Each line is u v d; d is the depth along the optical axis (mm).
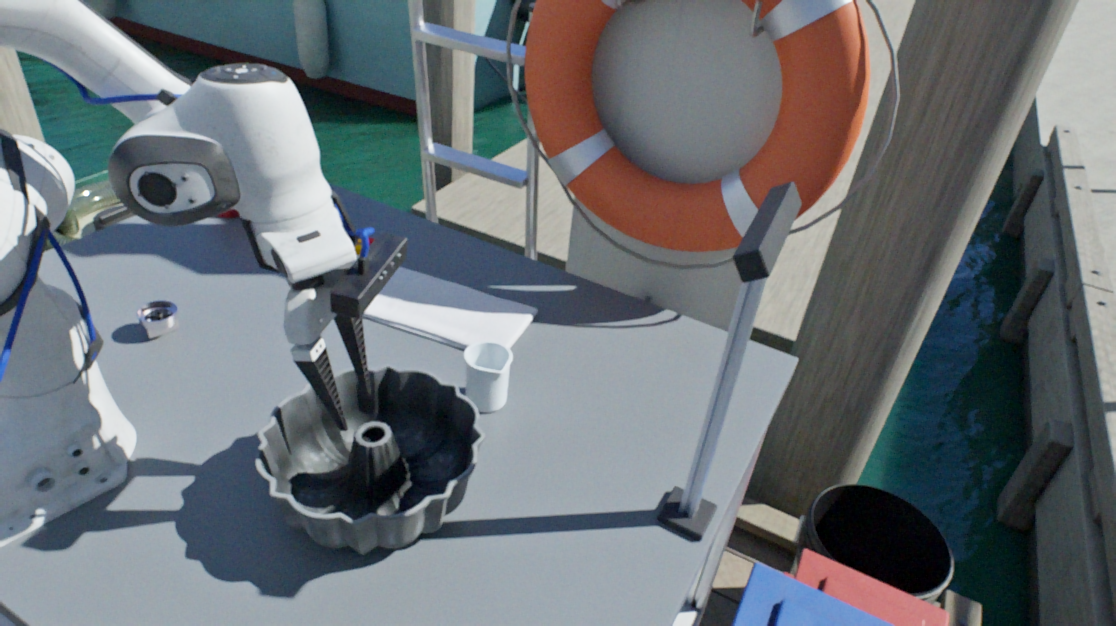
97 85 704
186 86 734
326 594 804
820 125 1128
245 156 648
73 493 871
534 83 1330
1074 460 2472
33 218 743
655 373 1174
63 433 846
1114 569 1982
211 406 1024
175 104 644
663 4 1252
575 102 1321
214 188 648
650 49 1299
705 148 1338
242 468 938
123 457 919
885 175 1606
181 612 772
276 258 683
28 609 760
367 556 848
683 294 1507
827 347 1855
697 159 1355
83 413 861
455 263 1393
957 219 1592
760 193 1225
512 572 849
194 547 838
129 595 783
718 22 1224
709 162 1347
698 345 1247
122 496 886
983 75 1419
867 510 1794
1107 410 2444
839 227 1771
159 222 666
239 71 649
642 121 1370
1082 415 2652
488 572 846
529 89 1350
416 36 1698
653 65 1310
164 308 1150
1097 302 3033
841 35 1064
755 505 2058
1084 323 2945
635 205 1349
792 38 1092
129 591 786
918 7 1484
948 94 1461
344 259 682
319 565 833
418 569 840
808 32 1075
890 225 1633
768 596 1123
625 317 1296
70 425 851
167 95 657
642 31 1291
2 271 697
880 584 1472
